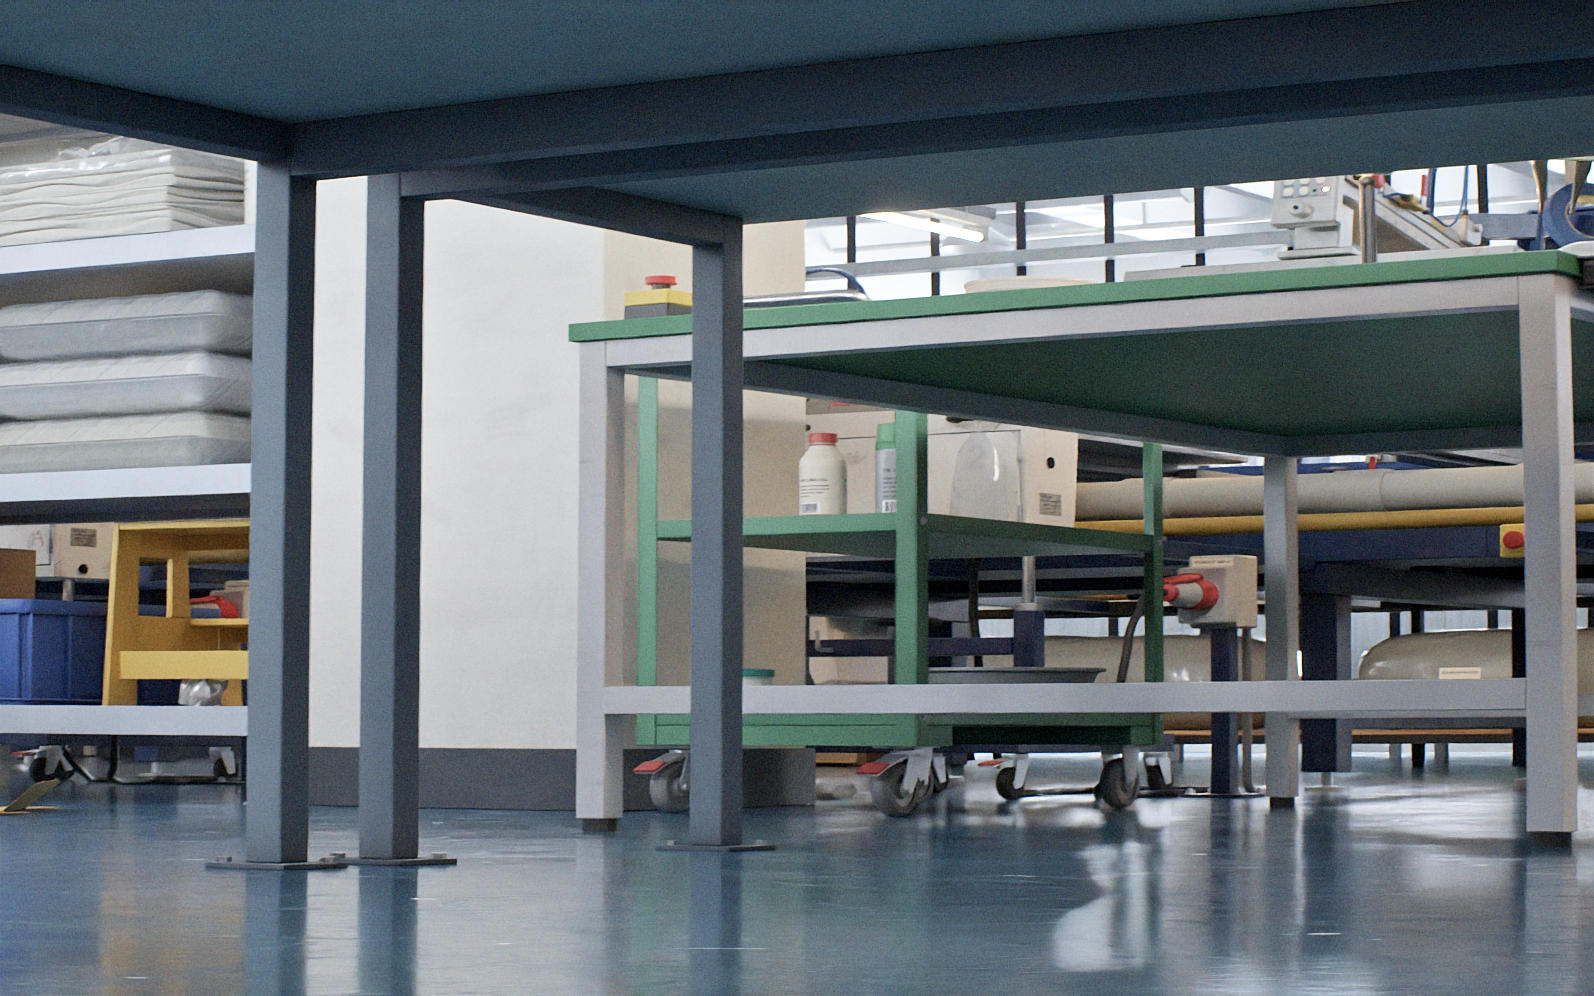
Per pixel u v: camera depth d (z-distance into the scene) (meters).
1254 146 3.448
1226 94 3.002
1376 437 5.986
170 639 6.670
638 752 5.826
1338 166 3.563
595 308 5.852
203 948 2.067
